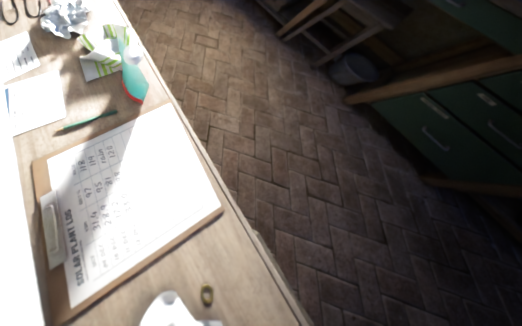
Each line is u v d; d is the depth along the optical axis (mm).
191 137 429
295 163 1177
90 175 374
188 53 1526
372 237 1023
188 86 1383
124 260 318
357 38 1230
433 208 1109
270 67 1515
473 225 1081
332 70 1473
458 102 933
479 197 1084
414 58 1373
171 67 1451
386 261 977
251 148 1202
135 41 529
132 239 331
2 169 233
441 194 1149
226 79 1434
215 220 356
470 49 1108
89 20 571
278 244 980
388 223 1060
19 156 384
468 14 823
